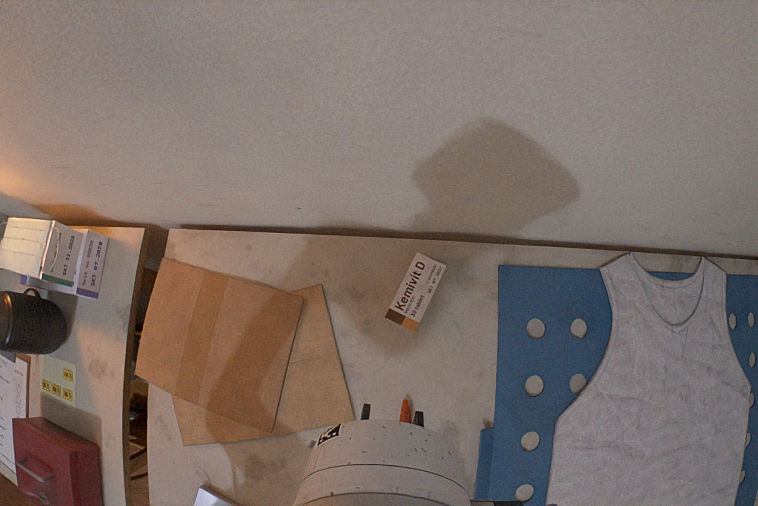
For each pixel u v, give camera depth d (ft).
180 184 1.381
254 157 1.152
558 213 1.448
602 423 1.471
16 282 1.833
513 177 1.177
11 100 0.676
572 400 1.531
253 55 0.685
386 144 1.045
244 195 1.486
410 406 1.586
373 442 0.445
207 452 1.540
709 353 1.507
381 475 0.385
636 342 1.566
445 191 1.341
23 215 1.893
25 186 1.355
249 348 1.657
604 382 1.525
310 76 0.760
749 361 1.486
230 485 1.491
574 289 1.677
